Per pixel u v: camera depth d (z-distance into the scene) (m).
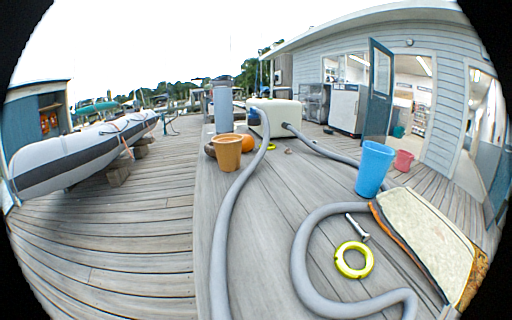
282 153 0.450
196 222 0.207
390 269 0.108
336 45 3.182
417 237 0.113
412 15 0.769
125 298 0.372
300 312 0.094
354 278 0.113
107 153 0.971
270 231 0.195
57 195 0.868
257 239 0.183
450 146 1.103
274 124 0.531
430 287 0.052
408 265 0.100
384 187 0.247
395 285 0.086
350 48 2.786
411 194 0.197
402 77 4.399
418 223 0.134
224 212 0.205
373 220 0.190
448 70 0.729
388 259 0.122
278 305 0.103
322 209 0.206
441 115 1.193
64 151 0.503
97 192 1.127
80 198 0.970
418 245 0.102
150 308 0.380
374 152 0.204
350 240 0.166
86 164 0.721
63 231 0.518
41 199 0.639
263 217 0.220
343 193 0.264
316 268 0.138
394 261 0.116
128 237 0.756
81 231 0.625
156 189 1.291
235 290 0.119
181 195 1.233
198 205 0.242
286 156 0.429
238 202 0.252
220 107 0.567
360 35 2.323
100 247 0.588
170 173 1.587
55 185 0.431
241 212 0.230
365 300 0.086
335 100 3.126
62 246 0.398
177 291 0.507
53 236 0.399
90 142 0.767
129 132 1.394
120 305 0.321
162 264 0.632
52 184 0.398
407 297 0.058
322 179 0.313
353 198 0.247
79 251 0.468
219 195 0.269
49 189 0.374
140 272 0.549
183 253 0.725
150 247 0.719
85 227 0.678
